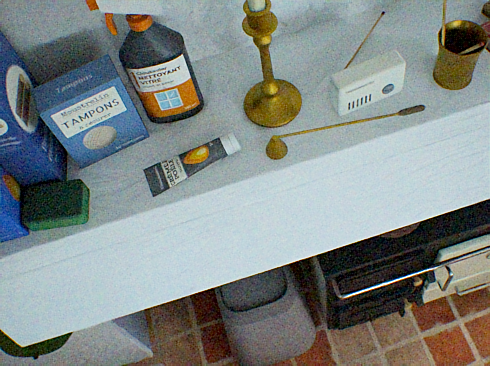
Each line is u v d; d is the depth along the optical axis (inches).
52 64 34.25
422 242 62.62
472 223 62.85
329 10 36.92
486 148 41.86
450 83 33.17
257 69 36.46
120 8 27.58
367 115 33.54
